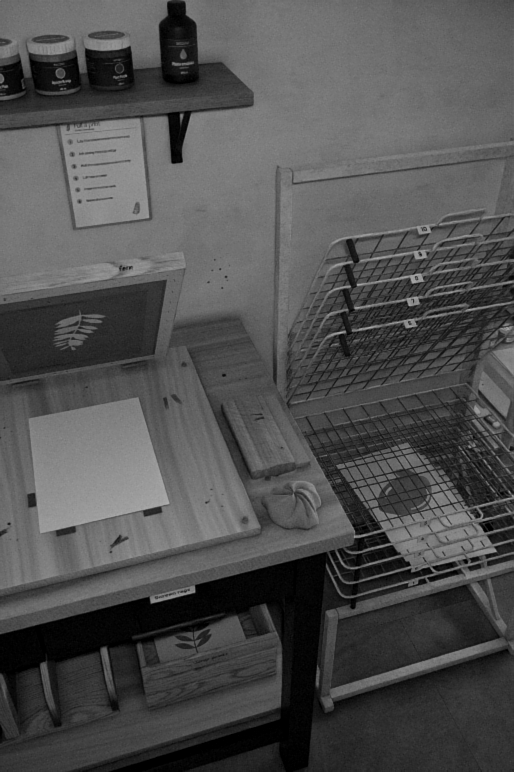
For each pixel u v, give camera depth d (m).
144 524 1.187
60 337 1.269
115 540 1.160
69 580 1.121
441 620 2.061
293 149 1.524
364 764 1.747
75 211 1.457
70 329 1.243
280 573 1.266
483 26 1.492
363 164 1.435
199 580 1.152
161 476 1.271
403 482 1.761
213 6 1.317
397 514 1.616
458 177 1.686
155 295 1.187
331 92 1.477
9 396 1.449
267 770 1.736
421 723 1.826
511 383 1.956
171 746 1.780
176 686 1.616
